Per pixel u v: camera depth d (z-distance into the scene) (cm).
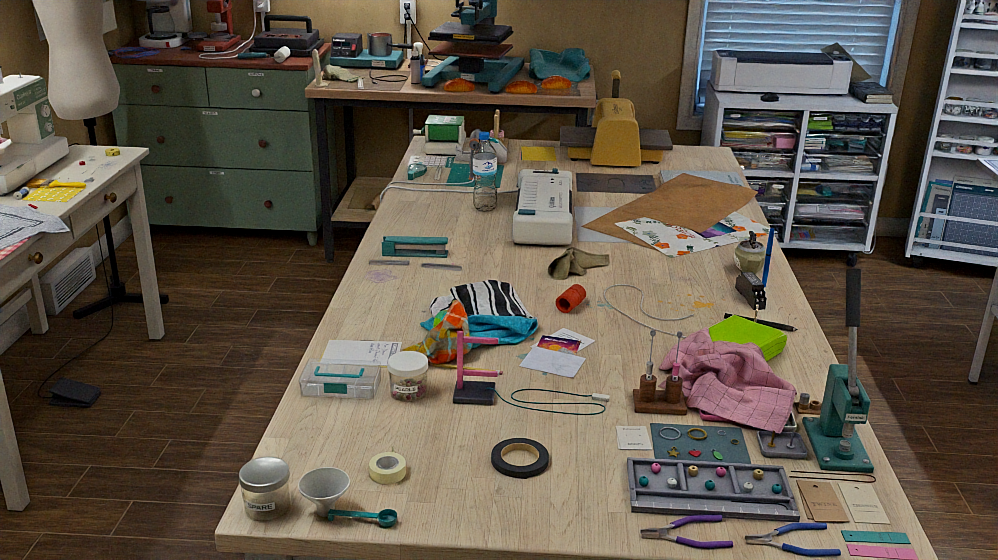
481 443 154.7
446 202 252.9
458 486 144.6
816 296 411.0
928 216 423.7
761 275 215.2
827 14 437.8
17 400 326.8
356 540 133.6
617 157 279.7
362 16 446.3
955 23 392.7
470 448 153.4
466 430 158.0
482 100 393.8
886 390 343.1
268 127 422.5
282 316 385.1
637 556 131.8
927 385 346.8
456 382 169.3
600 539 134.5
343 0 443.8
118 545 262.9
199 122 423.6
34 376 340.8
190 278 415.2
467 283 208.5
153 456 299.5
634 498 141.0
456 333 177.1
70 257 399.0
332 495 139.2
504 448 151.6
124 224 450.4
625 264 219.2
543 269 215.9
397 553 134.0
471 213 246.1
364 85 402.0
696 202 255.1
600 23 440.8
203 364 350.2
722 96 417.9
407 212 245.9
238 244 449.4
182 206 440.9
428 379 172.2
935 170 425.8
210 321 380.1
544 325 191.7
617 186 266.4
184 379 340.6
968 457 307.5
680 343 177.3
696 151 296.9
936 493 290.5
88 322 377.6
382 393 167.7
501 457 149.4
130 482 287.7
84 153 333.5
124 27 444.8
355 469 147.9
